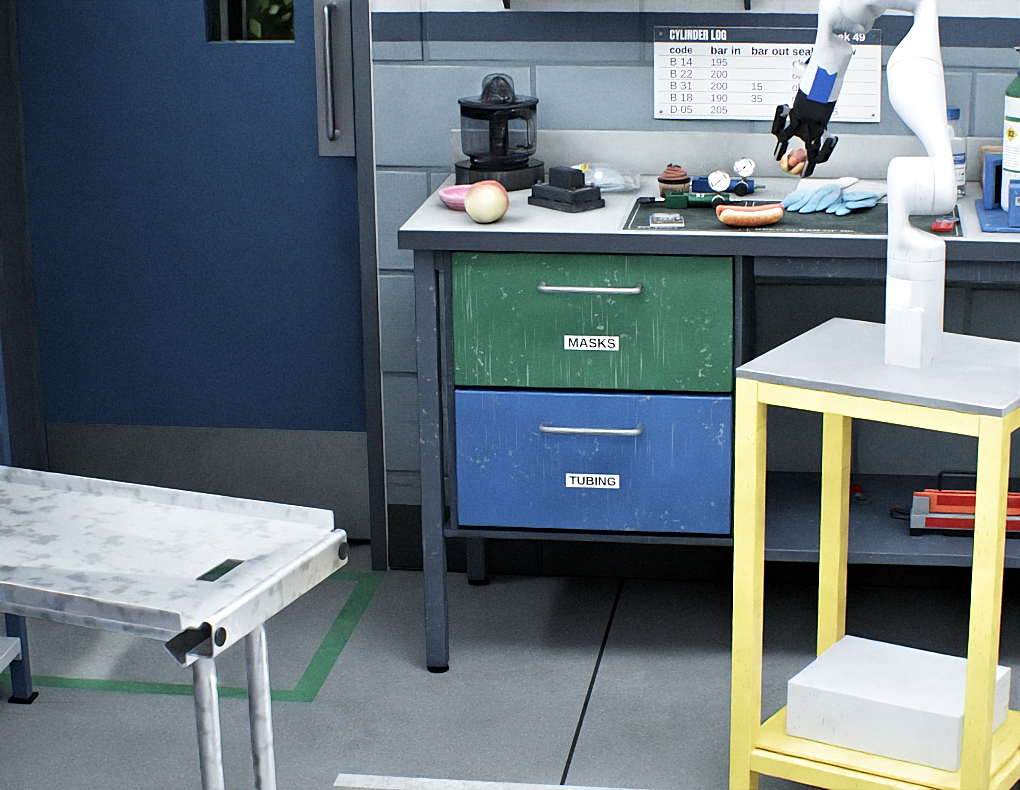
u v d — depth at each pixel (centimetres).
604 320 419.5
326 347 505.1
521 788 396.3
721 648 455.4
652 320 418.1
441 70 467.8
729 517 426.9
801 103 414.4
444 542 440.4
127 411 516.9
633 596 483.8
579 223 420.3
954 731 361.9
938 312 357.0
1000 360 361.1
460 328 424.2
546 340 422.3
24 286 508.3
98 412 518.1
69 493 273.1
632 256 415.2
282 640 463.6
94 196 503.3
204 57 490.3
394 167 475.5
